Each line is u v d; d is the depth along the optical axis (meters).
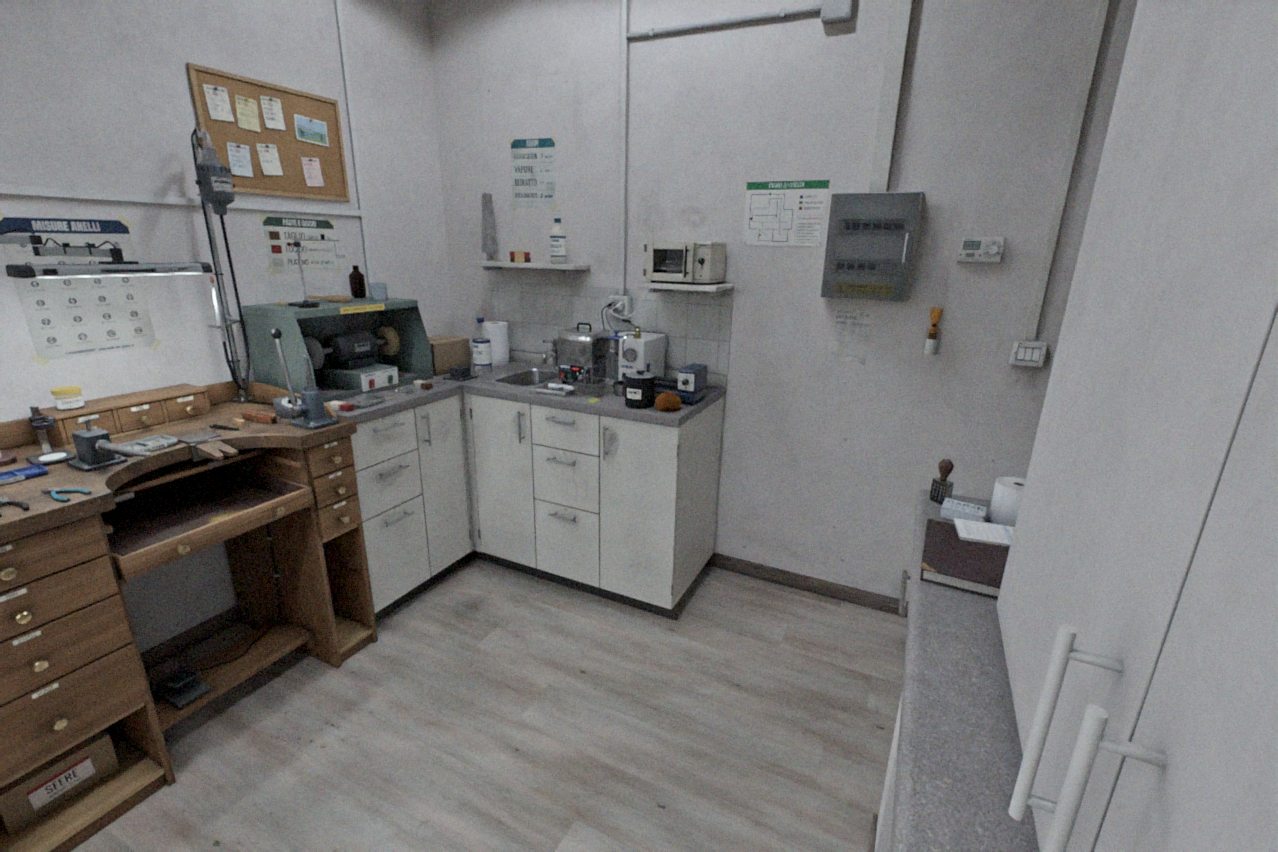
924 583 0.886
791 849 1.491
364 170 2.538
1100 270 0.562
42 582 1.299
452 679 2.044
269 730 1.816
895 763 1.303
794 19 2.072
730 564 2.754
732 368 2.511
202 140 1.962
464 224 2.942
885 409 2.276
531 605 2.472
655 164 2.429
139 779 1.570
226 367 2.148
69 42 1.647
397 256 2.761
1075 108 1.797
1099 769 0.381
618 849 1.481
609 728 1.851
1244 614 0.258
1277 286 0.273
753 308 2.403
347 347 2.260
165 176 1.895
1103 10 1.705
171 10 1.845
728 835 1.523
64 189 1.670
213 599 2.228
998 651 0.738
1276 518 0.247
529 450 2.419
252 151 2.111
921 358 2.173
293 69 2.207
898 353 2.204
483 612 2.418
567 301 2.781
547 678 2.059
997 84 1.869
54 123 1.643
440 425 2.412
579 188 2.610
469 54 2.681
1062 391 0.630
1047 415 0.680
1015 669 0.638
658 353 2.517
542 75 2.549
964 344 2.099
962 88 1.911
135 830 1.502
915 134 2.001
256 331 2.138
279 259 2.264
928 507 1.150
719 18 2.178
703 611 2.456
